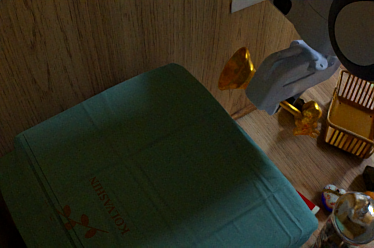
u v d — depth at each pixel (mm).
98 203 483
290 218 450
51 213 485
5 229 565
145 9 571
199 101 557
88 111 564
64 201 489
